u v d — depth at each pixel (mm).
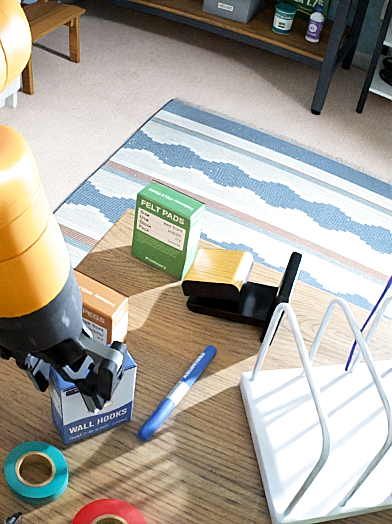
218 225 1982
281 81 2745
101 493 555
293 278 677
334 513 553
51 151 2142
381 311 610
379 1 2753
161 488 568
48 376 552
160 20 3051
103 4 3126
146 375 658
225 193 2100
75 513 535
